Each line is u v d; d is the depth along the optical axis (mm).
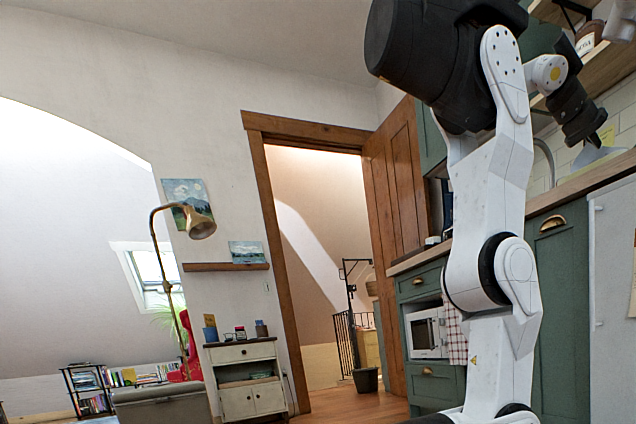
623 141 1499
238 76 2580
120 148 2364
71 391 4577
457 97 694
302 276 4947
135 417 1951
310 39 2479
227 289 2724
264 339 2551
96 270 3887
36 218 3351
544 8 1479
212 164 2577
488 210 736
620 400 1079
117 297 4207
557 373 1314
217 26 2321
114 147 2378
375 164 2899
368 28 652
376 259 3198
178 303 4606
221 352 2451
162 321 4683
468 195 771
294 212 4179
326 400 3709
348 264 5080
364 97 2982
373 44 640
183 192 2505
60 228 3475
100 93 2279
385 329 3329
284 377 2998
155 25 2279
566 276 1202
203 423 2117
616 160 957
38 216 3345
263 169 2706
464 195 781
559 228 1179
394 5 584
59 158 3084
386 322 3287
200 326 2678
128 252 4123
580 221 1114
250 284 2790
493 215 745
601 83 1471
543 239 1248
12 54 2101
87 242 3646
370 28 646
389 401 3215
